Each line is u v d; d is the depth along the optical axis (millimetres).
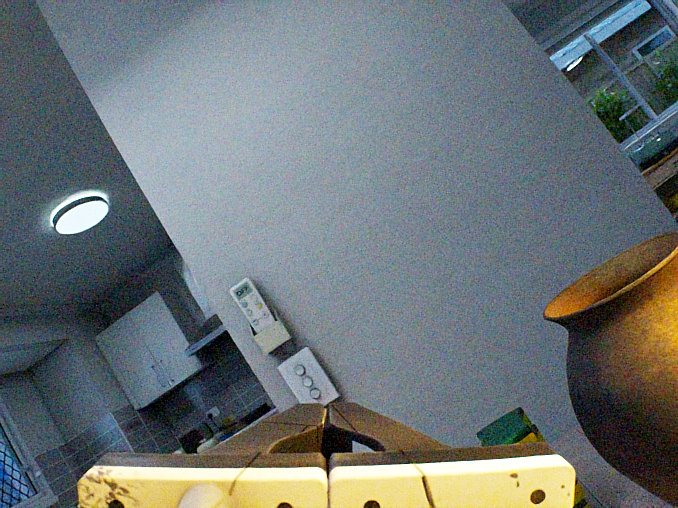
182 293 4073
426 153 969
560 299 516
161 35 1071
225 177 1019
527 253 927
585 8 3841
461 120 966
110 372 3726
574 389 451
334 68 1010
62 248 2860
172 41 1066
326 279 972
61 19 1114
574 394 452
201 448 3334
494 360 917
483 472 77
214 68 1046
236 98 1032
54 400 3484
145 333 3749
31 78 1627
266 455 86
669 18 3847
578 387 441
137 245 3534
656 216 900
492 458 82
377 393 939
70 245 2892
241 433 123
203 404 3957
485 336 923
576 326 435
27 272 2833
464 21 984
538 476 78
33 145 1934
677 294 384
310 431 126
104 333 3795
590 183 922
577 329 439
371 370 945
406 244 958
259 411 3474
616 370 395
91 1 1107
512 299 923
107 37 1090
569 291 524
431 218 956
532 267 923
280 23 1036
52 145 2012
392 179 973
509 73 962
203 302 3832
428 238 954
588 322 420
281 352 970
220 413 3932
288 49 1027
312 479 77
